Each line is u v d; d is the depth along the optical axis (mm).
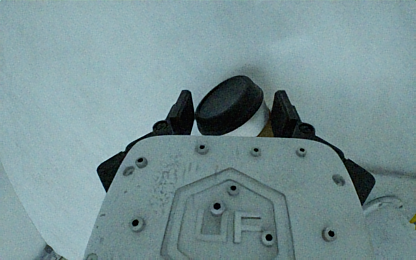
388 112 197
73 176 345
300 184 56
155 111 250
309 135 93
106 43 219
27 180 405
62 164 336
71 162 327
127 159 71
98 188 343
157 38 209
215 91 162
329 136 225
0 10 212
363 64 181
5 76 271
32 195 435
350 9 160
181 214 51
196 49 208
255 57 202
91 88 251
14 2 204
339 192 53
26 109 294
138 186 60
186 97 129
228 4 182
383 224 206
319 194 53
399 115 194
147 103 247
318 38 181
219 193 57
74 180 350
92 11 203
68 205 402
